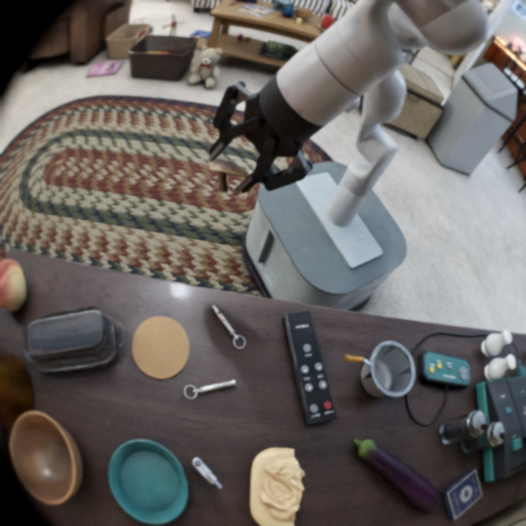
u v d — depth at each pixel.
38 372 0.353
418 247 1.615
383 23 0.207
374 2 0.186
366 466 0.473
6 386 0.270
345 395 0.524
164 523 0.331
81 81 1.436
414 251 1.589
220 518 0.366
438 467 0.506
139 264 1.075
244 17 1.478
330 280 0.945
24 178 1.015
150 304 0.484
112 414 0.382
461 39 0.180
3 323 0.350
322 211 1.051
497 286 1.734
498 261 1.864
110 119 1.350
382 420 0.522
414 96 1.859
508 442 0.496
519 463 0.482
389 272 1.072
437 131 2.129
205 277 1.147
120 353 0.429
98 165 1.199
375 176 0.864
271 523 0.360
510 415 0.539
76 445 0.308
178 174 1.325
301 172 0.350
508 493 0.513
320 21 1.811
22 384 0.311
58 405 0.347
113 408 0.387
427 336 0.635
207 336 0.495
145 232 1.143
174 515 0.325
